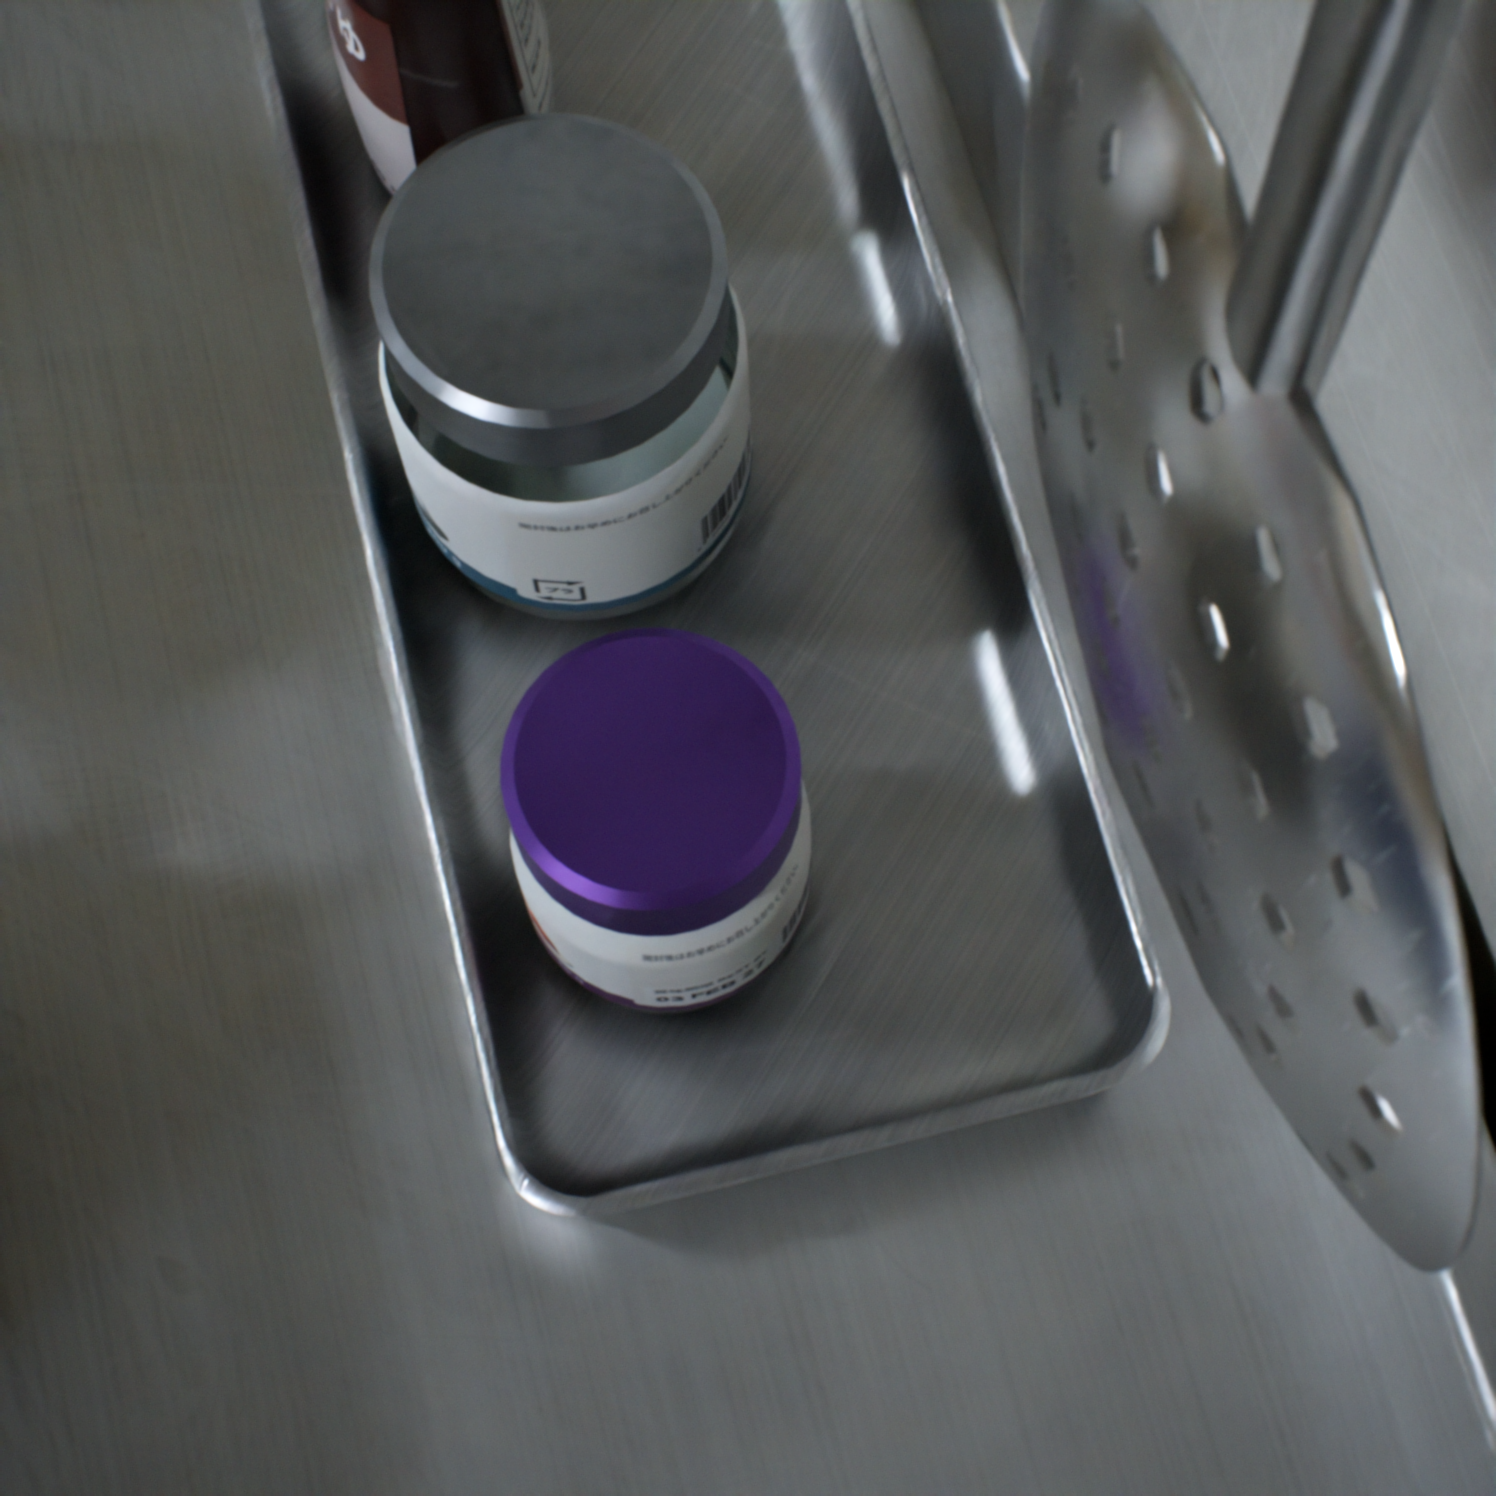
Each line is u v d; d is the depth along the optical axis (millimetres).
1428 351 367
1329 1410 432
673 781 405
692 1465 431
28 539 486
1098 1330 437
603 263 417
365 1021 456
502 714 470
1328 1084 217
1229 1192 444
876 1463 431
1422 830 186
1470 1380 386
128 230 506
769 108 508
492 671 473
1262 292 180
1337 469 184
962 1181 445
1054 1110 449
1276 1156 445
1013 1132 448
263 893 463
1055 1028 450
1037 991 452
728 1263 442
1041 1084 430
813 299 495
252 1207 446
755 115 508
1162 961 457
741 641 474
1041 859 459
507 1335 438
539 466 422
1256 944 217
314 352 497
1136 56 204
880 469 484
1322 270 172
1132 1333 437
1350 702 187
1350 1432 431
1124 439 210
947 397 479
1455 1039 193
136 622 480
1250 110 415
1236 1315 437
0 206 508
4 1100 453
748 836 402
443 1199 446
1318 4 158
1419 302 365
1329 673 188
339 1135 450
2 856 466
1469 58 328
